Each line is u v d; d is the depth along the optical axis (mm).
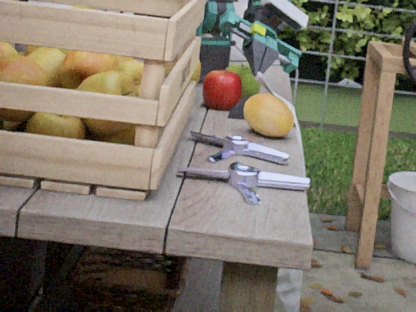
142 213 929
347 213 3471
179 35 1015
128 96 1041
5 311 2245
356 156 3441
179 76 1084
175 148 1213
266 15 1572
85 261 2026
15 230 901
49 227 898
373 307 2758
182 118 1220
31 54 1124
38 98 959
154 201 974
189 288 2188
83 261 2009
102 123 1016
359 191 3340
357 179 3447
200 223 920
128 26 954
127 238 900
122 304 1907
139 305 1913
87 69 1068
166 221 915
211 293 2174
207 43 1797
